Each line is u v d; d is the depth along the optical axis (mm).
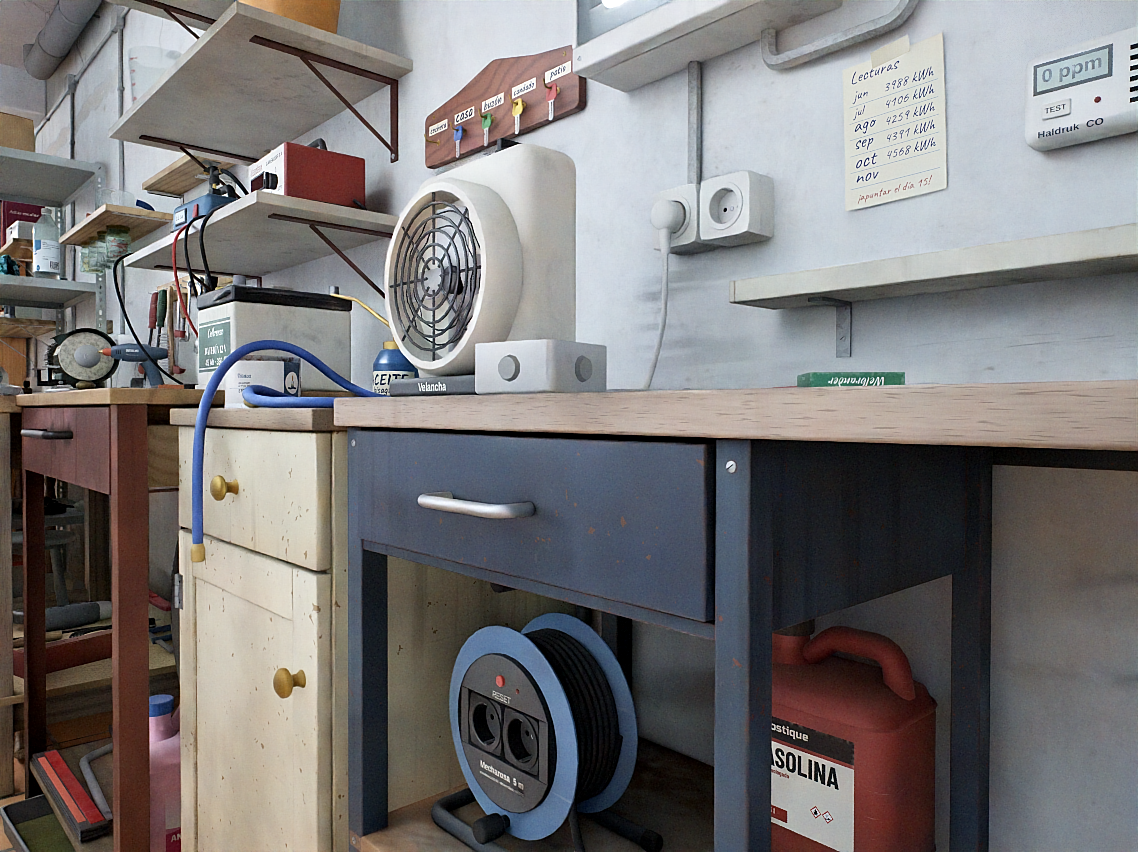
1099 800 689
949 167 776
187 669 1161
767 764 476
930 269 705
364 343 1628
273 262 1818
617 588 530
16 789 1804
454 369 755
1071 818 705
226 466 1039
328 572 870
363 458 781
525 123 1220
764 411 438
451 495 669
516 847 785
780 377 916
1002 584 744
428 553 698
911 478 628
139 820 1188
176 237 1506
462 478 659
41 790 1772
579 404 547
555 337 751
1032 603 726
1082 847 699
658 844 774
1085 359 694
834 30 863
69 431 1365
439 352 818
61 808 1508
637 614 528
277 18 1309
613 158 1108
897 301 815
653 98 1053
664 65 998
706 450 477
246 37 1350
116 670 1177
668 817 843
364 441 780
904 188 806
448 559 676
